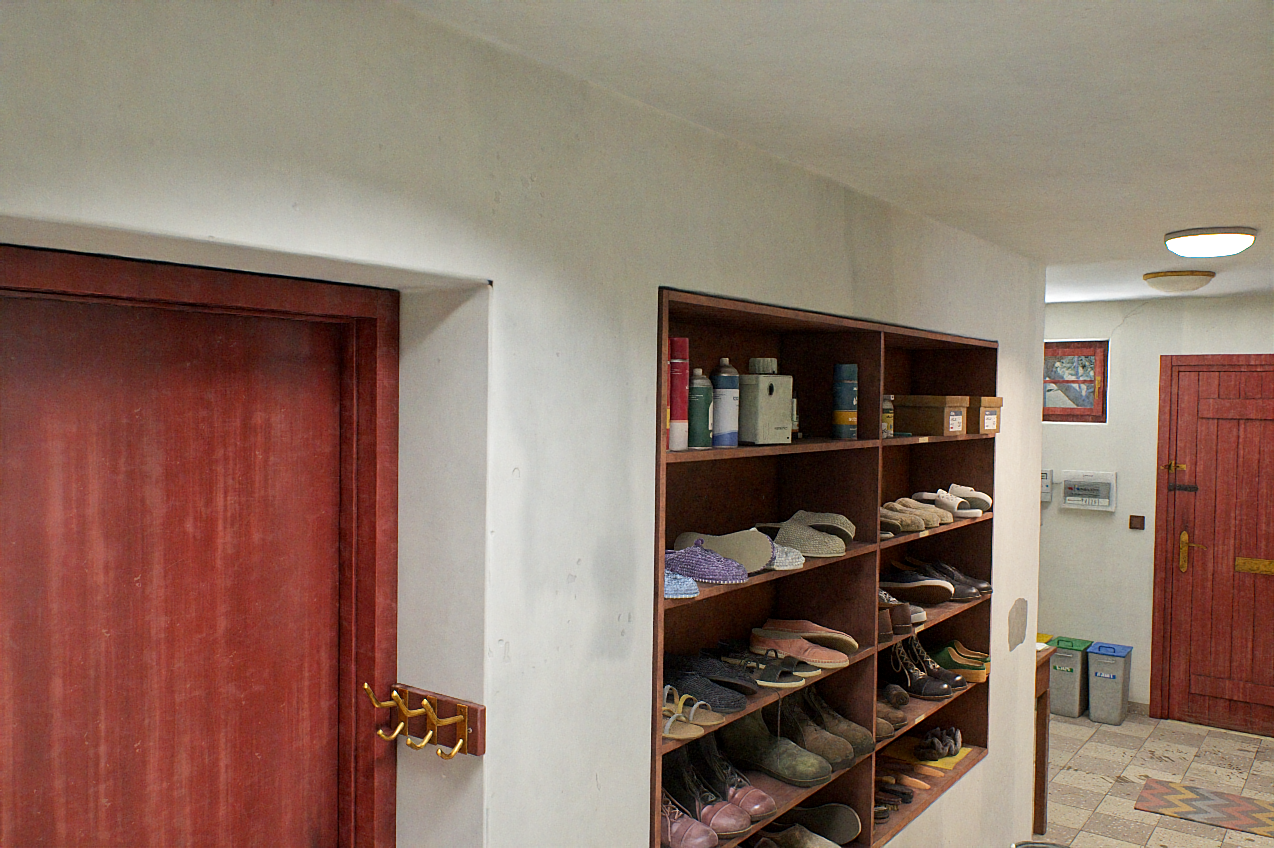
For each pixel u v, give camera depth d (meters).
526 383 1.597
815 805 2.830
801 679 2.336
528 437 1.605
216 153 1.165
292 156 1.246
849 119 1.926
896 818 2.920
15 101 0.994
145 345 1.400
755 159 2.141
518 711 1.607
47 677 1.310
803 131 2.017
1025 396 3.784
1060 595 6.296
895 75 1.659
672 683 2.211
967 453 3.544
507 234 1.554
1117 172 2.336
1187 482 5.870
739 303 2.099
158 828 1.436
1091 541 6.186
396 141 1.376
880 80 1.685
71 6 1.033
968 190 2.562
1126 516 6.067
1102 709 5.869
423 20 1.408
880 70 1.634
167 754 1.444
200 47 1.146
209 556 1.486
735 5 1.368
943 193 2.602
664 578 1.945
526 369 1.596
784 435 2.265
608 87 1.732
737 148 2.081
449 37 1.448
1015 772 3.829
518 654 1.603
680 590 1.922
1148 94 1.748
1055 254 3.663
